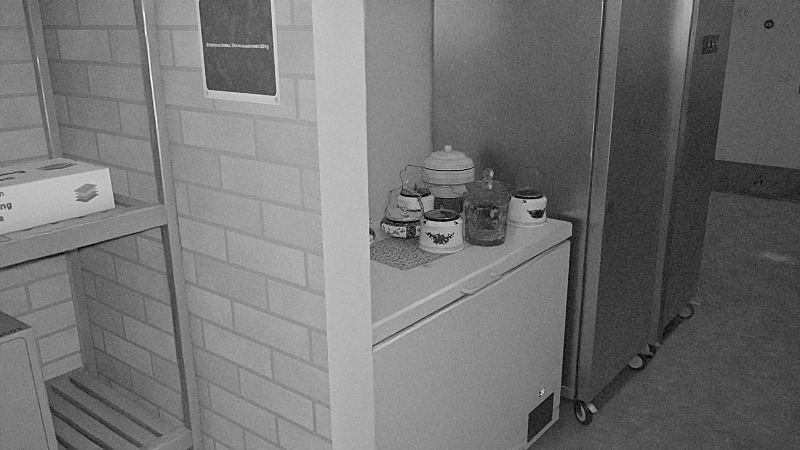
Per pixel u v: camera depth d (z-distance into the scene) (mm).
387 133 2672
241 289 1367
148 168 1472
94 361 1819
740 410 2898
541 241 2337
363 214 1254
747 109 6128
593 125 2423
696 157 3268
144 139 1454
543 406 2613
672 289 3354
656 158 2817
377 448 1803
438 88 2794
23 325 1305
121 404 1635
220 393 1511
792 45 5795
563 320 2621
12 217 1192
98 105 1538
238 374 1447
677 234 3251
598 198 2479
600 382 2776
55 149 1640
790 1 5728
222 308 1425
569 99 2456
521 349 2377
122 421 1566
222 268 1390
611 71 2339
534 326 2427
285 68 1137
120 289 1683
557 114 2498
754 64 6008
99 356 1850
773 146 6069
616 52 2313
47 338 1759
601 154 2432
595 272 2558
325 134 1141
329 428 1298
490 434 2308
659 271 3072
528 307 2361
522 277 2283
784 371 3210
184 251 1463
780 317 3779
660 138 2812
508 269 2186
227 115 1262
